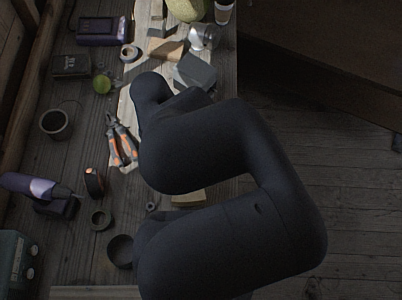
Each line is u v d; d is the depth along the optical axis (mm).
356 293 1659
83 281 833
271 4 1847
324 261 1719
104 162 967
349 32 1775
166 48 1109
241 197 320
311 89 1961
